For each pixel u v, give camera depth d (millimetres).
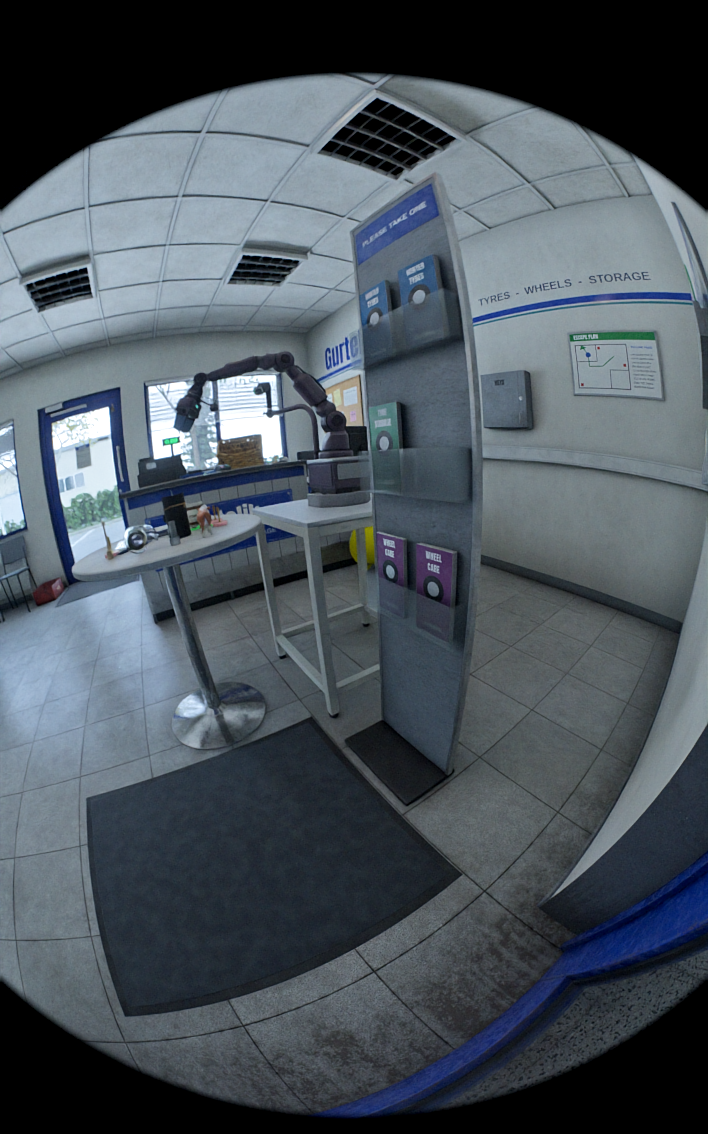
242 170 672
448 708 833
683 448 1089
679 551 1294
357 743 1073
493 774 900
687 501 1171
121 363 2697
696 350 746
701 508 1102
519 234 1178
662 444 1197
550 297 1332
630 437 1360
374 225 475
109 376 2678
